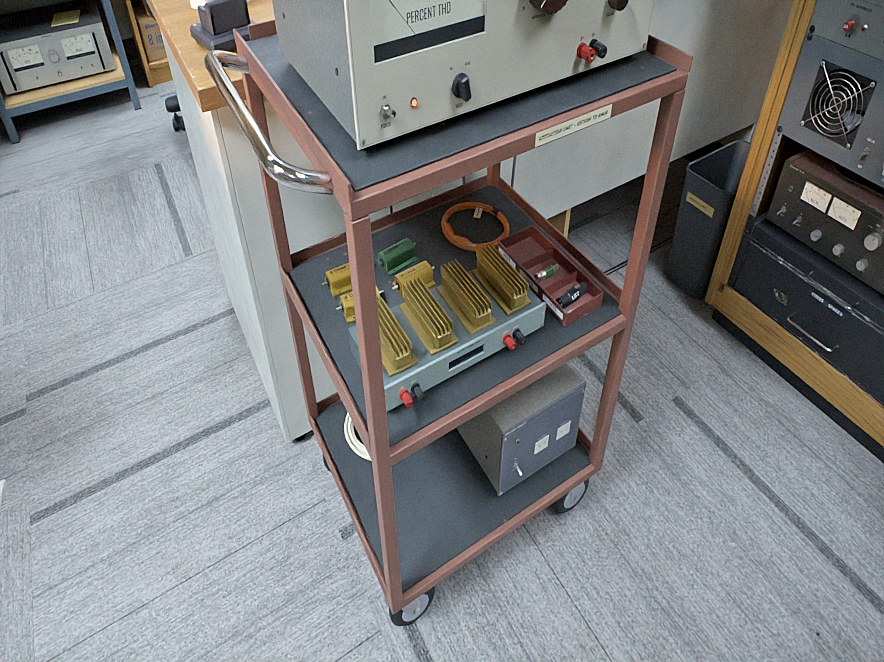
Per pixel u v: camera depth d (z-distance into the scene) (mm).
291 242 1136
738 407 1467
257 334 1275
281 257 1039
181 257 1919
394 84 595
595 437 1146
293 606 1164
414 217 1165
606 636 1115
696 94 1591
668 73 754
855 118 1194
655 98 745
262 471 1373
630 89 727
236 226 1061
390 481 825
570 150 1429
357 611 1155
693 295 1727
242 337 1668
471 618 1142
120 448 1424
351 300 968
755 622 1126
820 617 1130
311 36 653
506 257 1054
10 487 1358
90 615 1161
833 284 1309
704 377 1534
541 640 1113
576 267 1012
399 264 1061
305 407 1363
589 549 1230
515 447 1069
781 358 1473
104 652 1114
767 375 1534
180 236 1996
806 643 1099
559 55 693
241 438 1436
